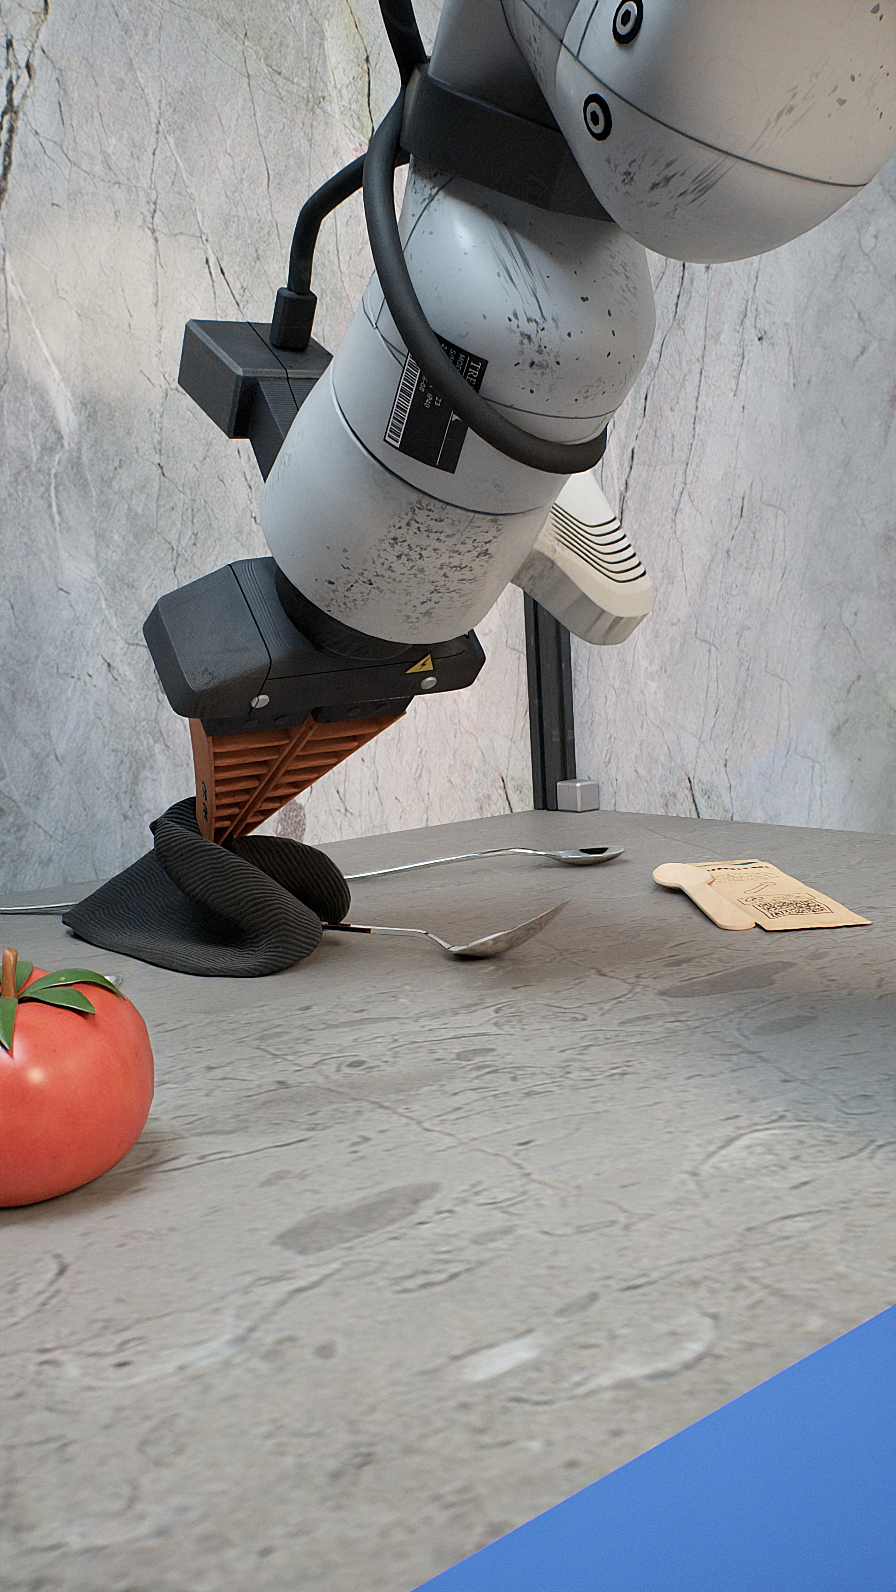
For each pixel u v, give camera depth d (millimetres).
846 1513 178
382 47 784
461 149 323
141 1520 186
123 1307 246
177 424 720
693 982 444
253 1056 391
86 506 693
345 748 507
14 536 671
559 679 872
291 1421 207
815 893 557
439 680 474
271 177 745
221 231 729
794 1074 350
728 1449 194
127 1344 233
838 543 716
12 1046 279
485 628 854
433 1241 266
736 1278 244
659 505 804
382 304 345
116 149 691
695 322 769
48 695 686
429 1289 246
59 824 694
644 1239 261
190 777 736
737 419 755
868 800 720
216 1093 360
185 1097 358
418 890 629
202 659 426
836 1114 321
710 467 773
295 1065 380
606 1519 180
